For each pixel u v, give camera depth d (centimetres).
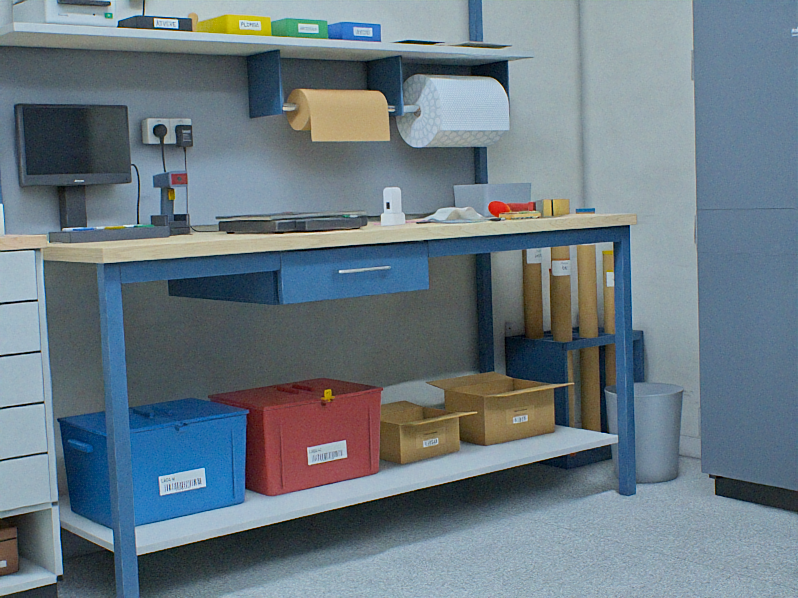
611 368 451.1
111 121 338.5
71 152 331.6
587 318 440.7
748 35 354.8
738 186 361.9
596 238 375.1
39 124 325.7
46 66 335.5
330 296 313.6
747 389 365.4
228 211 373.0
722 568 314.0
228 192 372.7
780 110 348.5
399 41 384.4
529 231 354.4
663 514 366.9
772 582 301.7
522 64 449.3
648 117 444.9
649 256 450.0
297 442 333.0
